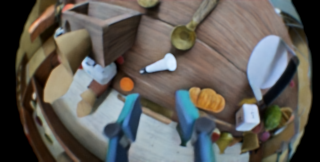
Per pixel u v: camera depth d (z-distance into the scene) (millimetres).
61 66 104
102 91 336
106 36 114
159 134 401
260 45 110
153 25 178
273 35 77
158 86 309
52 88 77
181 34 170
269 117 146
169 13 151
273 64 110
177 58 216
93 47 128
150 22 175
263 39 99
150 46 217
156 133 400
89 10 167
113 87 446
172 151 364
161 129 419
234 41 139
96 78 257
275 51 91
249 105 215
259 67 138
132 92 401
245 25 107
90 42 119
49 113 147
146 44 217
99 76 249
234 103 242
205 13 114
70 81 104
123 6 160
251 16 88
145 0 136
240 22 109
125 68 306
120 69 321
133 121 71
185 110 70
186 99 81
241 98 219
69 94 326
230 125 320
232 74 186
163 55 223
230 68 180
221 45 157
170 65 202
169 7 143
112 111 389
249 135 290
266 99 108
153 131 402
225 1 97
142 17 171
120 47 173
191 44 164
